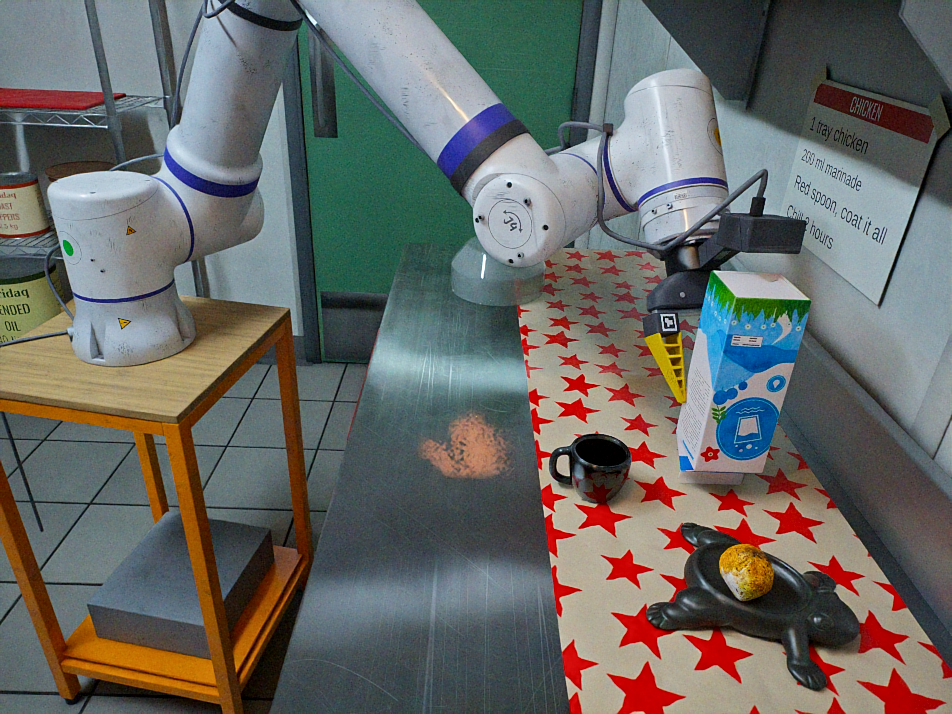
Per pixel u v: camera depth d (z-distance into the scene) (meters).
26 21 2.179
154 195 1.088
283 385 1.417
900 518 0.654
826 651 0.561
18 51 2.221
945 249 0.643
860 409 0.726
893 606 0.607
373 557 0.633
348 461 0.759
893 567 0.651
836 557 0.657
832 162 0.839
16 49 2.218
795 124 0.950
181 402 1.040
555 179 0.703
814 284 0.882
